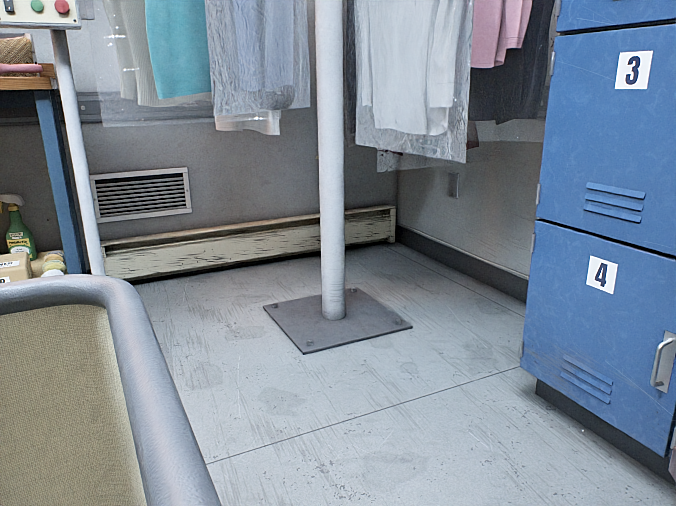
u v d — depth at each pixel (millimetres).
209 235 2502
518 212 2106
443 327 1944
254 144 2482
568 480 1193
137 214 2326
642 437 1146
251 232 2549
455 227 2489
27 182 2117
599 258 1178
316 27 1692
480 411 1447
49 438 413
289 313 2053
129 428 415
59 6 1330
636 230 1087
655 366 1054
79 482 433
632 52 1038
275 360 1730
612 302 1165
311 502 1141
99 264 1642
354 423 1404
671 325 1049
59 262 1880
